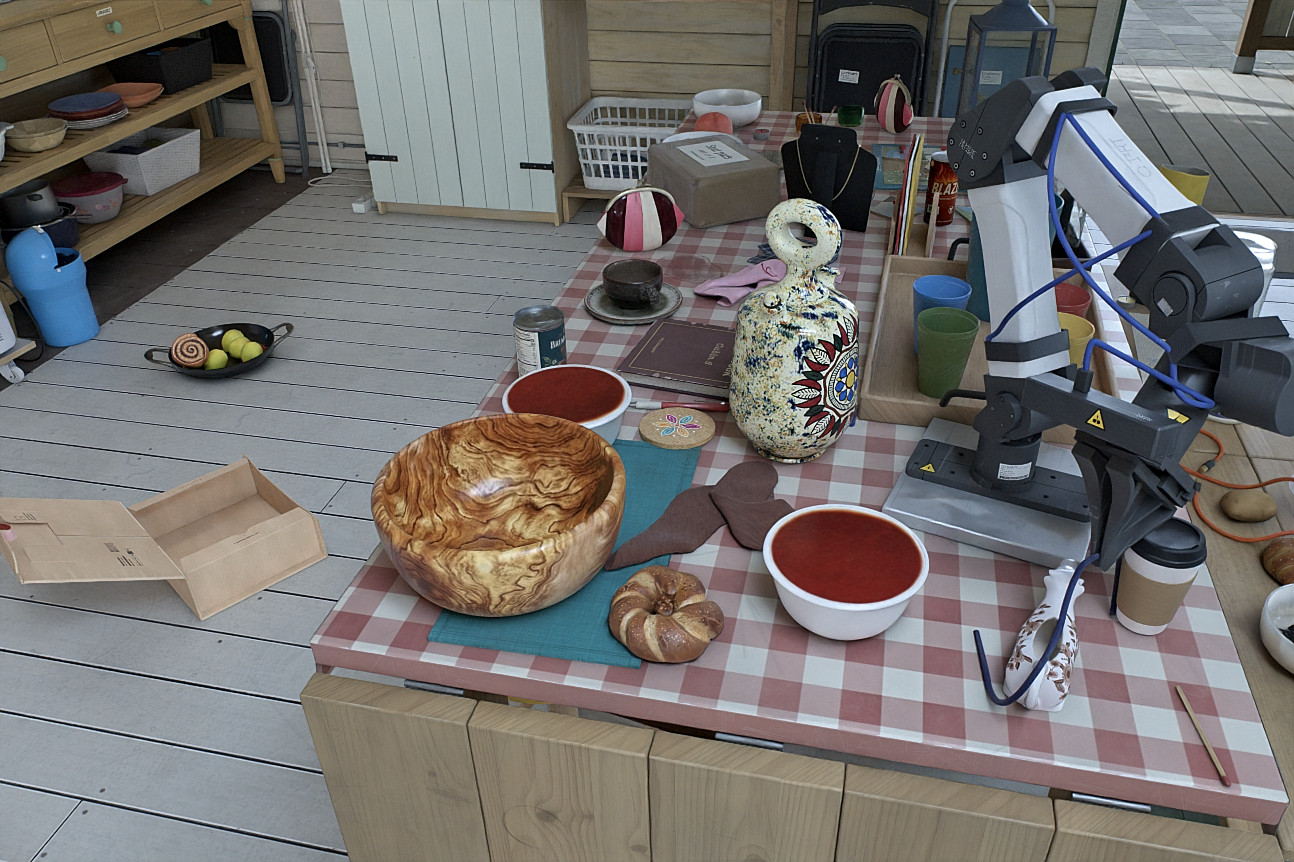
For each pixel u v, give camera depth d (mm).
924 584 1001
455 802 980
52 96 3708
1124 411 768
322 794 1702
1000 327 965
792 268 1081
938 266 1591
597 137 4062
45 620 2079
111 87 3687
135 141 3921
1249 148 4488
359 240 3805
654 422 1249
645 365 1346
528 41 3500
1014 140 924
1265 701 1250
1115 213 853
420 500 1053
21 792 1719
